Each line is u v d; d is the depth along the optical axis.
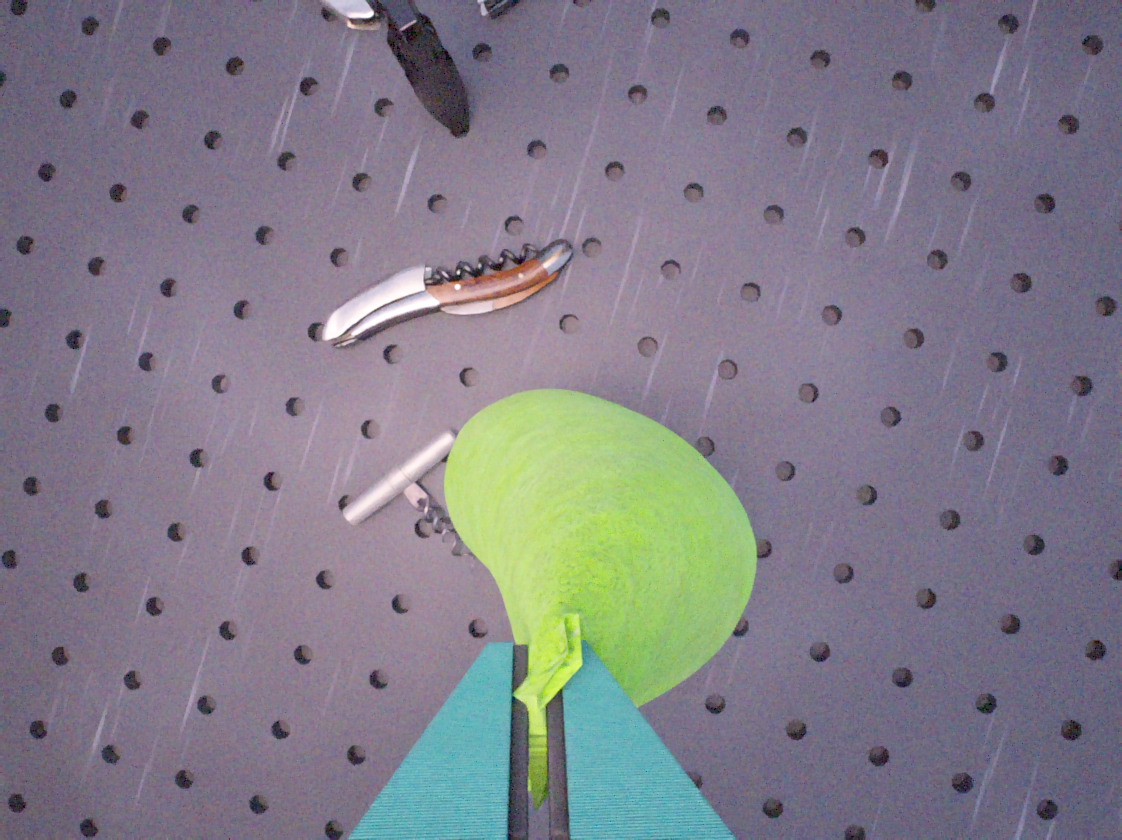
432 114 0.489
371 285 0.502
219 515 0.522
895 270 0.497
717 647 0.263
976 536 0.491
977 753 0.489
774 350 0.501
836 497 0.497
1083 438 0.488
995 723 0.489
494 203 0.514
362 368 0.518
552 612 0.113
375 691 0.514
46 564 0.530
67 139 0.533
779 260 0.501
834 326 0.499
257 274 0.523
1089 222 0.490
